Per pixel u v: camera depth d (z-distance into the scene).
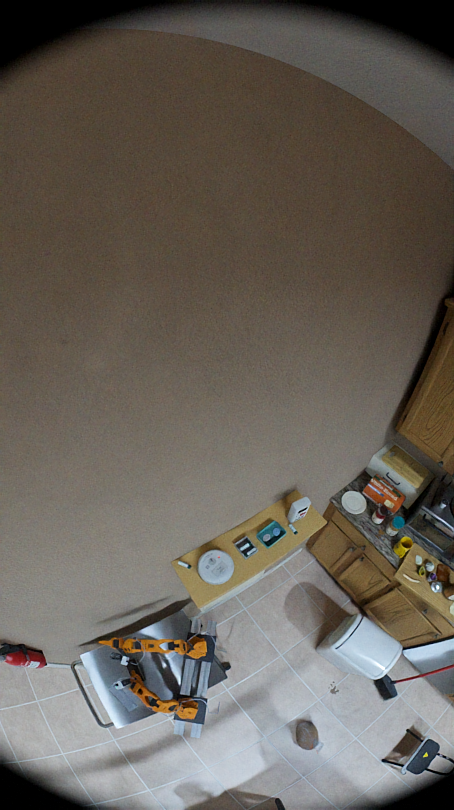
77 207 0.253
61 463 0.455
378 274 0.651
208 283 0.423
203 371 0.527
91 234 0.284
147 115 0.215
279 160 0.339
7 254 0.236
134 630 1.316
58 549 0.575
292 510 1.030
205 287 0.425
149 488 0.637
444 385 1.120
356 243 0.541
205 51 0.170
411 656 1.363
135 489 0.611
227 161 0.307
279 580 2.095
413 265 0.726
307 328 0.621
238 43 0.168
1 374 0.312
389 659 1.102
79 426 0.438
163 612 1.340
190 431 0.604
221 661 1.596
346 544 1.714
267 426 0.764
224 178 0.323
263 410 0.710
